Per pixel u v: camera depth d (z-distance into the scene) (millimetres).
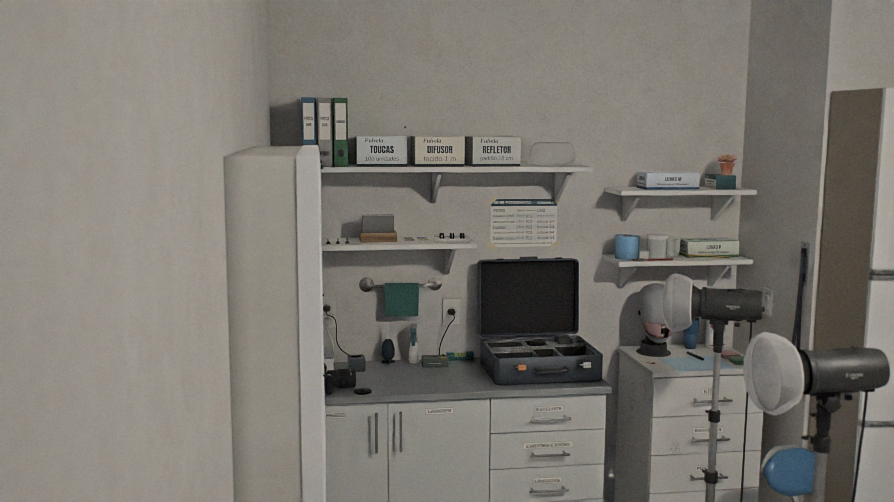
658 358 3669
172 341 1158
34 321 603
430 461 3365
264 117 3199
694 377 3500
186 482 1259
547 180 3764
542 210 3779
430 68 3625
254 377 1876
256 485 1910
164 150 1120
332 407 3279
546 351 3571
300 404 1898
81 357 719
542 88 3704
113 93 846
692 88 3798
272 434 1899
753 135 3776
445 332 3737
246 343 1863
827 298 3268
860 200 3060
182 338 1242
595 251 3841
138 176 957
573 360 3424
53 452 641
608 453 3988
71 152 699
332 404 3257
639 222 3851
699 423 3532
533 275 3753
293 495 1926
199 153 1447
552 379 3422
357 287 3712
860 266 3065
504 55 3661
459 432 3365
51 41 651
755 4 3742
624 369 3814
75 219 708
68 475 678
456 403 3347
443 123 3665
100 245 787
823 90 3248
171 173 1170
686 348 3829
